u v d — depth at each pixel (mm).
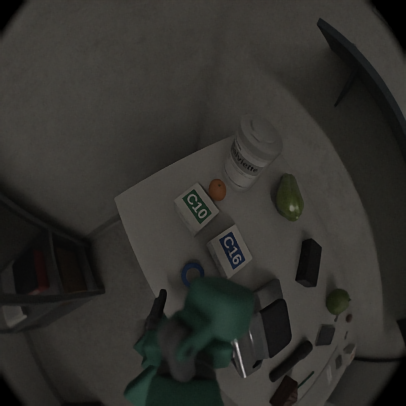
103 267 1016
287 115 417
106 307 903
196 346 79
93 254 1033
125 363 746
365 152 200
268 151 264
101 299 917
